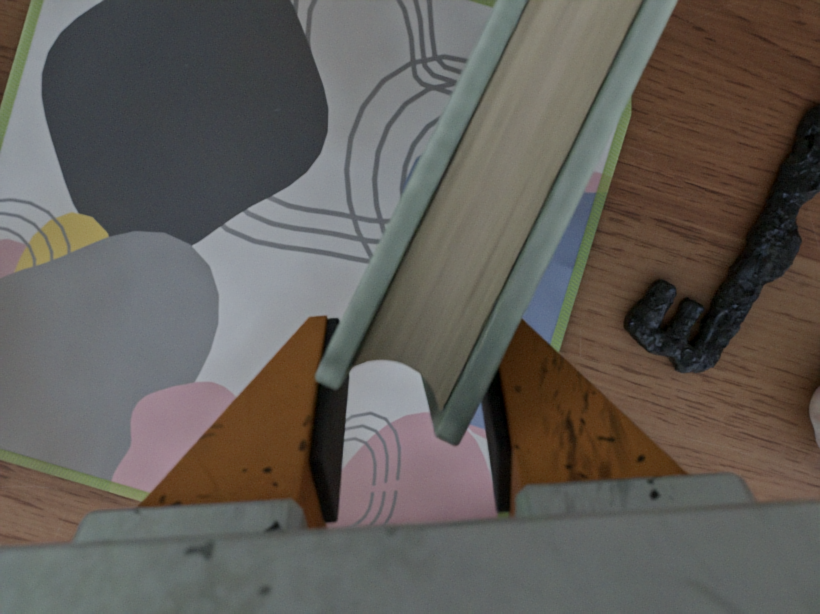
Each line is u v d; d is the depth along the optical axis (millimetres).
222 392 293
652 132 296
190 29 288
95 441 292
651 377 300
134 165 289
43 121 288
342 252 292
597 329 299
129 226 290
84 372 291
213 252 291
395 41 290
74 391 292
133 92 288
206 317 292
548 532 51
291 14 288
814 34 296
